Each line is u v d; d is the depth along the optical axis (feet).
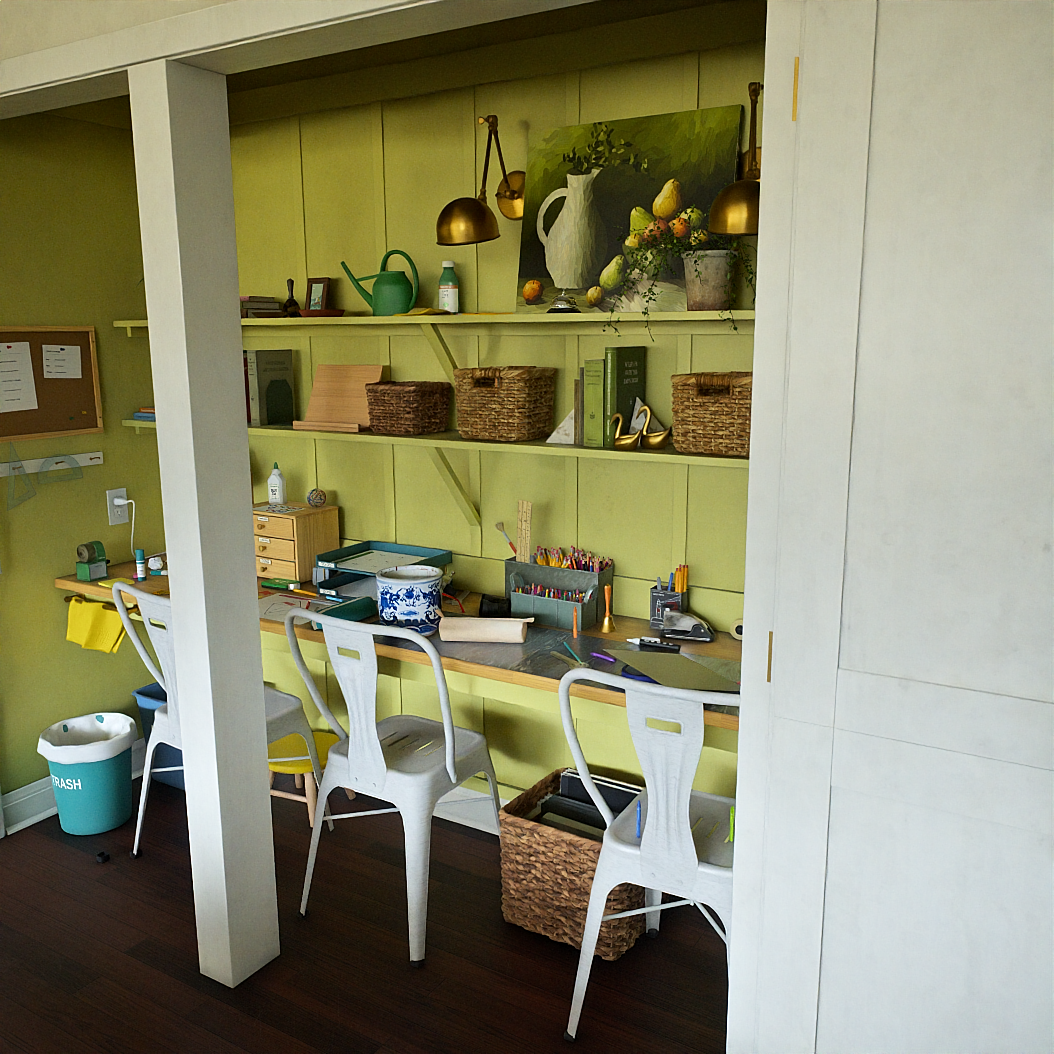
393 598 7.976
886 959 4.517
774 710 4.561
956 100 3.775
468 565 9.569
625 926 7.919
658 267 7.137
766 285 4.544
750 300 7.747
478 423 8.447
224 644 7.207
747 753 5.000
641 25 7.761
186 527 6.970
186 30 6.155
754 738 4.966
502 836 8.299
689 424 7.758
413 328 9.425
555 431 8.284
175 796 10.799
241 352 7.072
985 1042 4.348
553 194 8.297
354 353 9.940
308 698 11.159
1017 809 4.084
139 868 9.350
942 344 3.949
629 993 7.545
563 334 8.593
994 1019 4.309
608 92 8.063
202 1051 6.964
